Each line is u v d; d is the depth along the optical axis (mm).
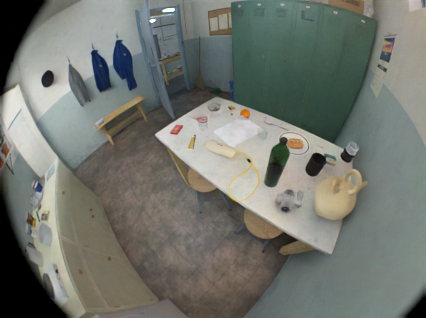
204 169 747
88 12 666
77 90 1195
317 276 392
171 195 1400
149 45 1611
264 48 1553
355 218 428
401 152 280
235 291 763
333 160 729
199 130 980
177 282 785
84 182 1393
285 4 1020
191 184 1000
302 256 710
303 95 1637
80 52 979
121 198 1315
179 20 2122
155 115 2558
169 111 2390
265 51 1574
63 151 1269
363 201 435
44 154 873
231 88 2605
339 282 245
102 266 436
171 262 913
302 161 768
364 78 1029
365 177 514
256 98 2147
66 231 336
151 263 872
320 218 530
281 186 665
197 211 1287
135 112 2421
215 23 2125
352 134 1022
